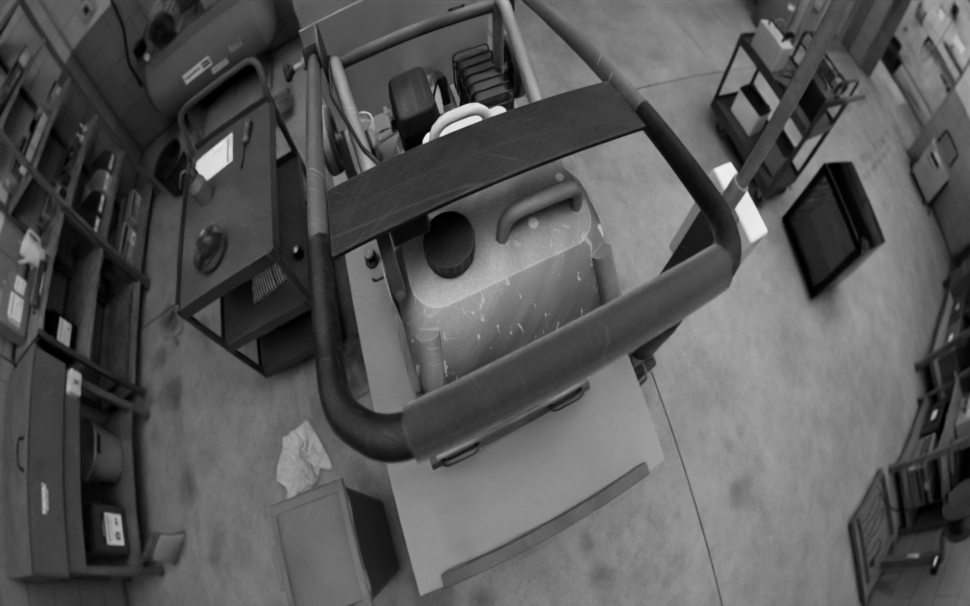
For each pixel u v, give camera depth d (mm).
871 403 1380
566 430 954
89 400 1510
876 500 1162
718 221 310
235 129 1281
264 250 1073
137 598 1364
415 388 944
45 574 626
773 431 1458
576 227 474
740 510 1371
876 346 1482
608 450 927
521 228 478
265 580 1437
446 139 419
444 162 402
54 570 685
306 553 982
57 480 862
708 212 331
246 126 1234
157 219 2201
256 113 1293
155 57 1752
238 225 1117
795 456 1397
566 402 866
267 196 1141
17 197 903
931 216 1749
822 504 1283
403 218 373
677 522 1403
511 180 502
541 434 956
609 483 901
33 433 772
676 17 2484
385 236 413
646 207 1895
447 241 450
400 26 1078
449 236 452
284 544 991
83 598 1010
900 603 703
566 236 470
